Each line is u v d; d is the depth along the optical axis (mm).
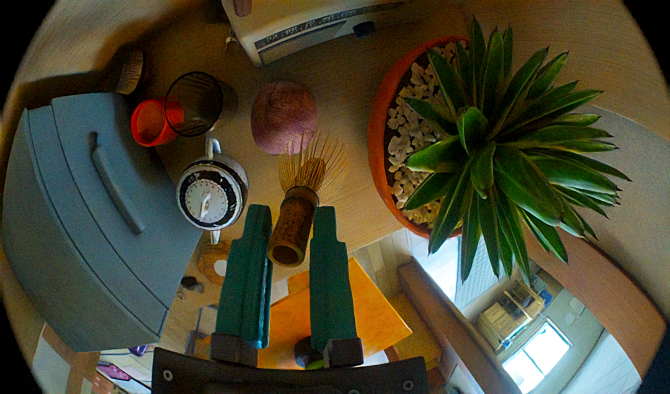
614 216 145
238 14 112
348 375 54
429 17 254
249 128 275
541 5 105
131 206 152
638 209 87
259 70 244
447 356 1229
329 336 70
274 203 332
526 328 2654
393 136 199
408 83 179
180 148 255
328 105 290
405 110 185
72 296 81
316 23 154
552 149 126
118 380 1657
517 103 138
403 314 1673
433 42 163
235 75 237
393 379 53
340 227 382
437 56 135
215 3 176
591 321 1779
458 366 1071
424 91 181
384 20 214
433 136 214
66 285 75
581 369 1179
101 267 100
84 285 84
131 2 70
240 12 109
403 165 216
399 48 273
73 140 84
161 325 144
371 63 276
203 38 198
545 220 80
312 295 82
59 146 65
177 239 235
